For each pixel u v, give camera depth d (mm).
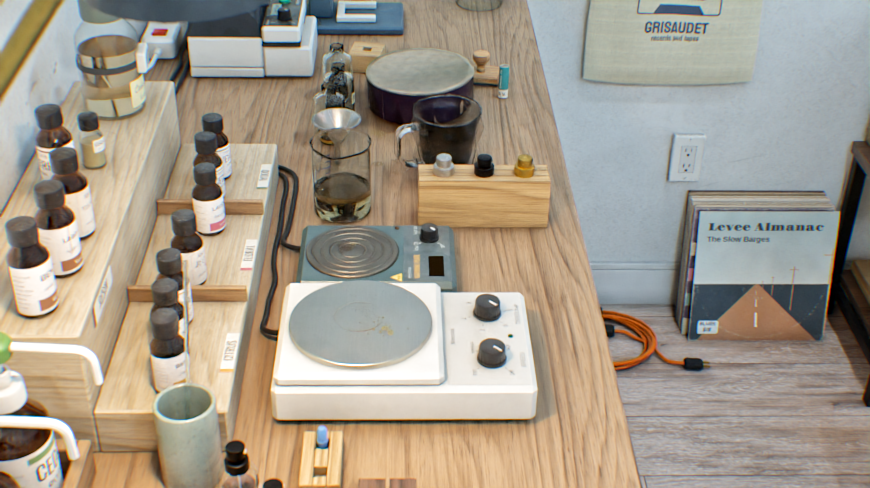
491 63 1832
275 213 1450
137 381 1101
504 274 1349
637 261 2794
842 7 2463
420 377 1104
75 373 1040
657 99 2567
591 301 1308
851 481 2359
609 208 2715
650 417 2507
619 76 2503
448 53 1711
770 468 2385
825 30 2490
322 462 1063
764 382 2612
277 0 1812
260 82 1758
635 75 2500
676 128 2607
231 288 1199
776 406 2545
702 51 2469
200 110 1678
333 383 1104
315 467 1059
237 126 1639
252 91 1732
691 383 2604
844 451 2431
